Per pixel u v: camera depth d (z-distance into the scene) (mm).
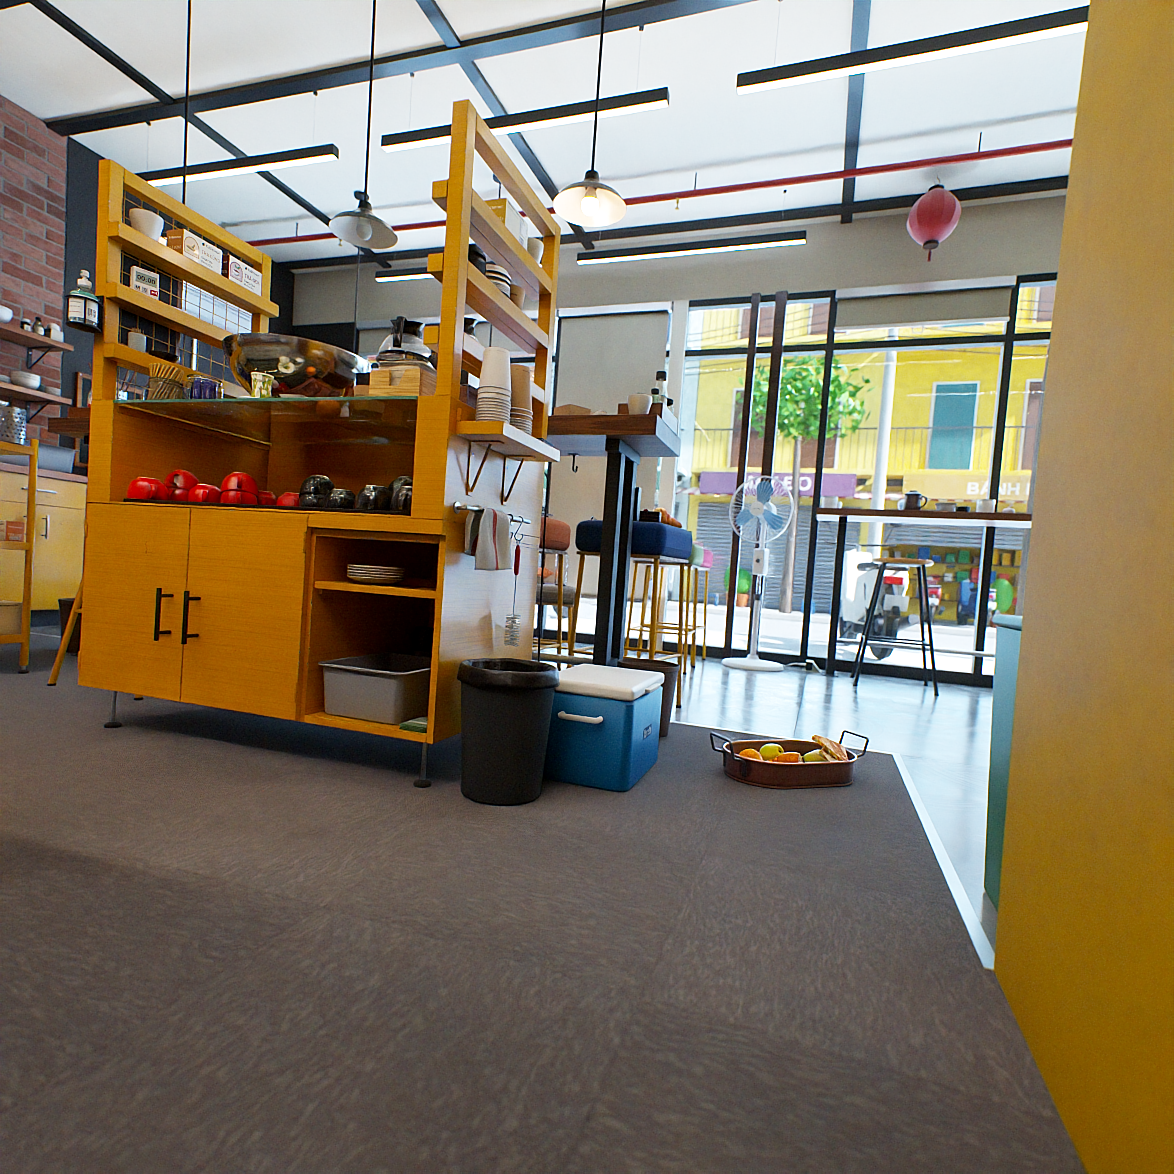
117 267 1918
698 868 1285
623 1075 744
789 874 1290
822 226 4665
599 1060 764
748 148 3938
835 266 4638
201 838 1269
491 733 1526
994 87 3381
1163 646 591
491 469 1750
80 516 4166
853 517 4318
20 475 3854
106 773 1589
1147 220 704
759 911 1135
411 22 3219
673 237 4992
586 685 1722
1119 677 669
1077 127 965
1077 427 844
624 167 4194
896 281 4515
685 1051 789
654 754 1959
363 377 2002
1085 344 844
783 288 4750
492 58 3397
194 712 2219
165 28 3395
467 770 1566
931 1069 794
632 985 905
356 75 3548
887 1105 733
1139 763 617
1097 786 700
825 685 3895
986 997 945
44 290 4282
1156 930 570
